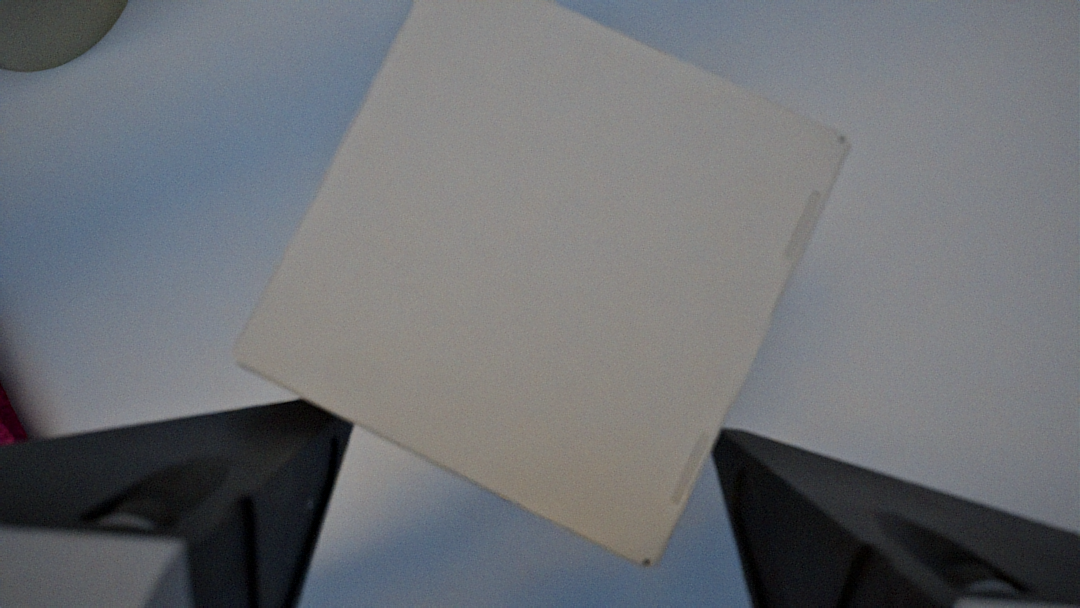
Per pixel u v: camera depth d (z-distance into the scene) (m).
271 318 0.098
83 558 0.053
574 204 0.099
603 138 0.100
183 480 0.076
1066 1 0.211
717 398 0.096
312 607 0.208
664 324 0.098
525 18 0.102
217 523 0.063
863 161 0.210
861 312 0.205
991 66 0.211
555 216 0.099
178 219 0.228
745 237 0.099
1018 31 0.211
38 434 0.222
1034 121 0.207
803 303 0.206
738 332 0.097
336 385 0.097
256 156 0.228
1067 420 0.196
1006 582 0.069
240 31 0.235
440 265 0.099
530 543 0.204
